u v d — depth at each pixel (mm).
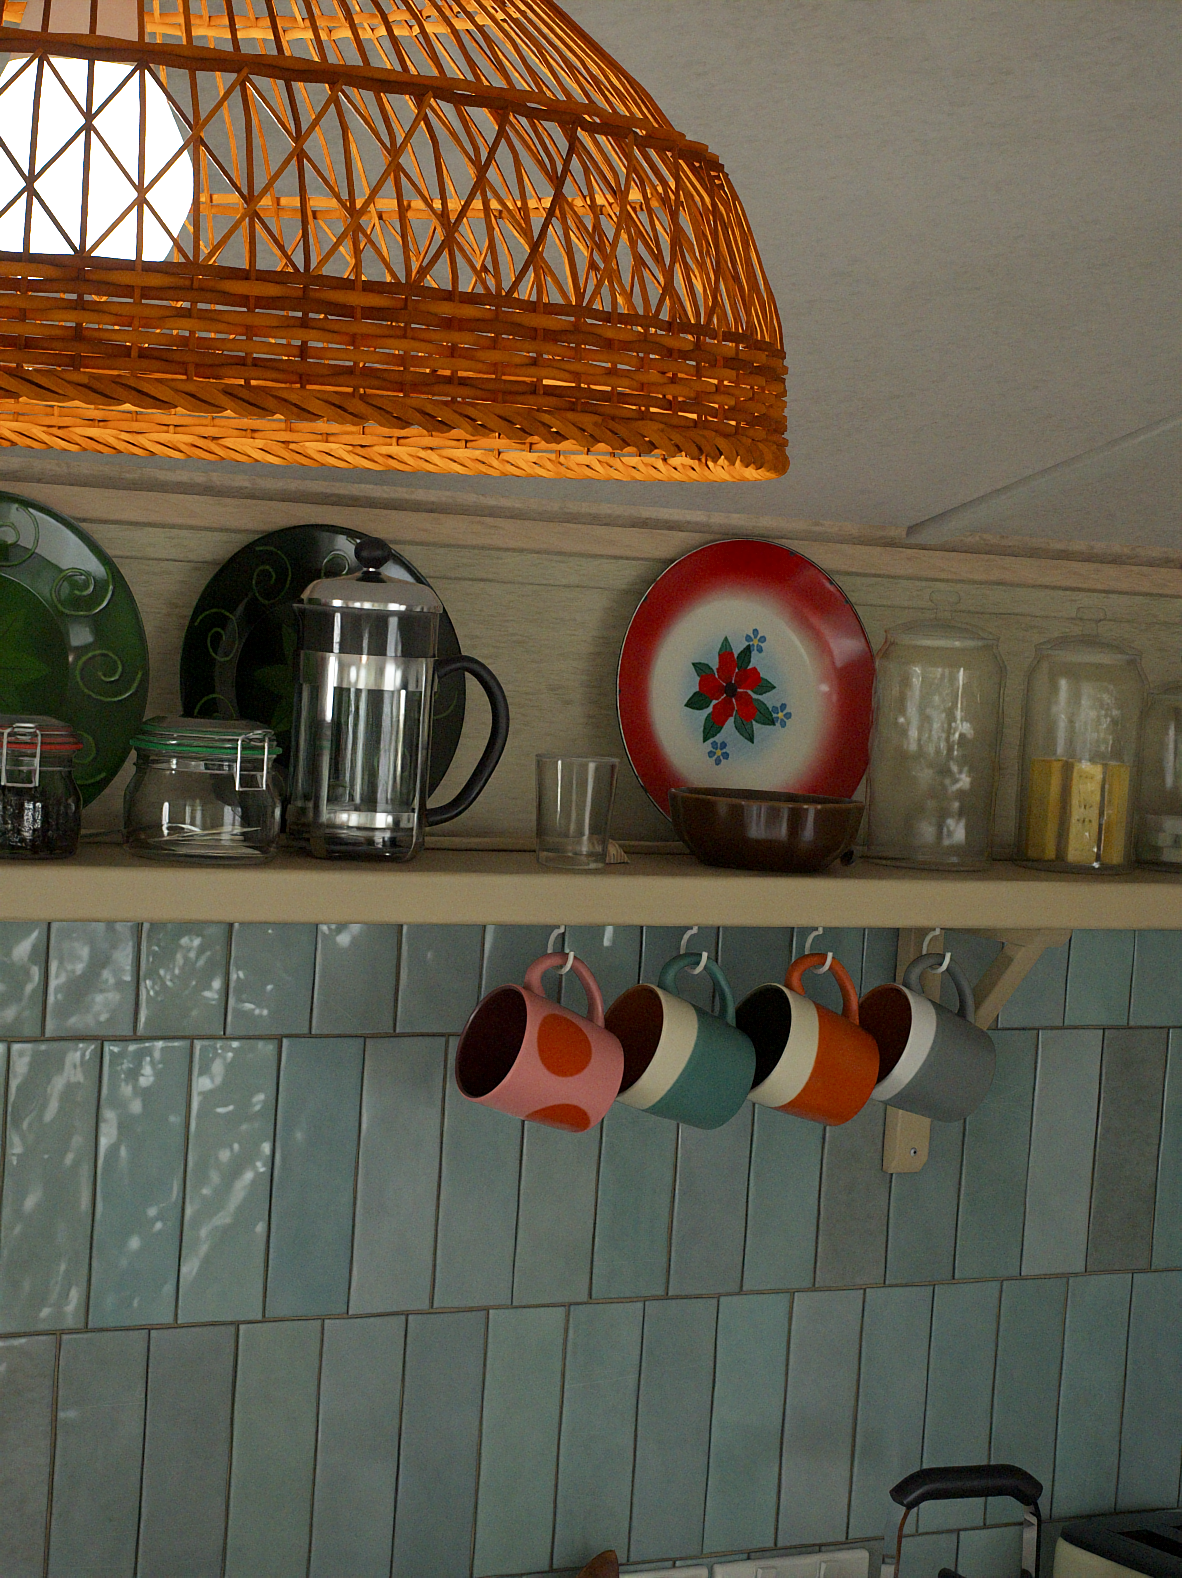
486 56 1000
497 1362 2679
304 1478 2604
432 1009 2625
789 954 2789
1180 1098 3002
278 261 2042
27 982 2459
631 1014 2586
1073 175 2006
